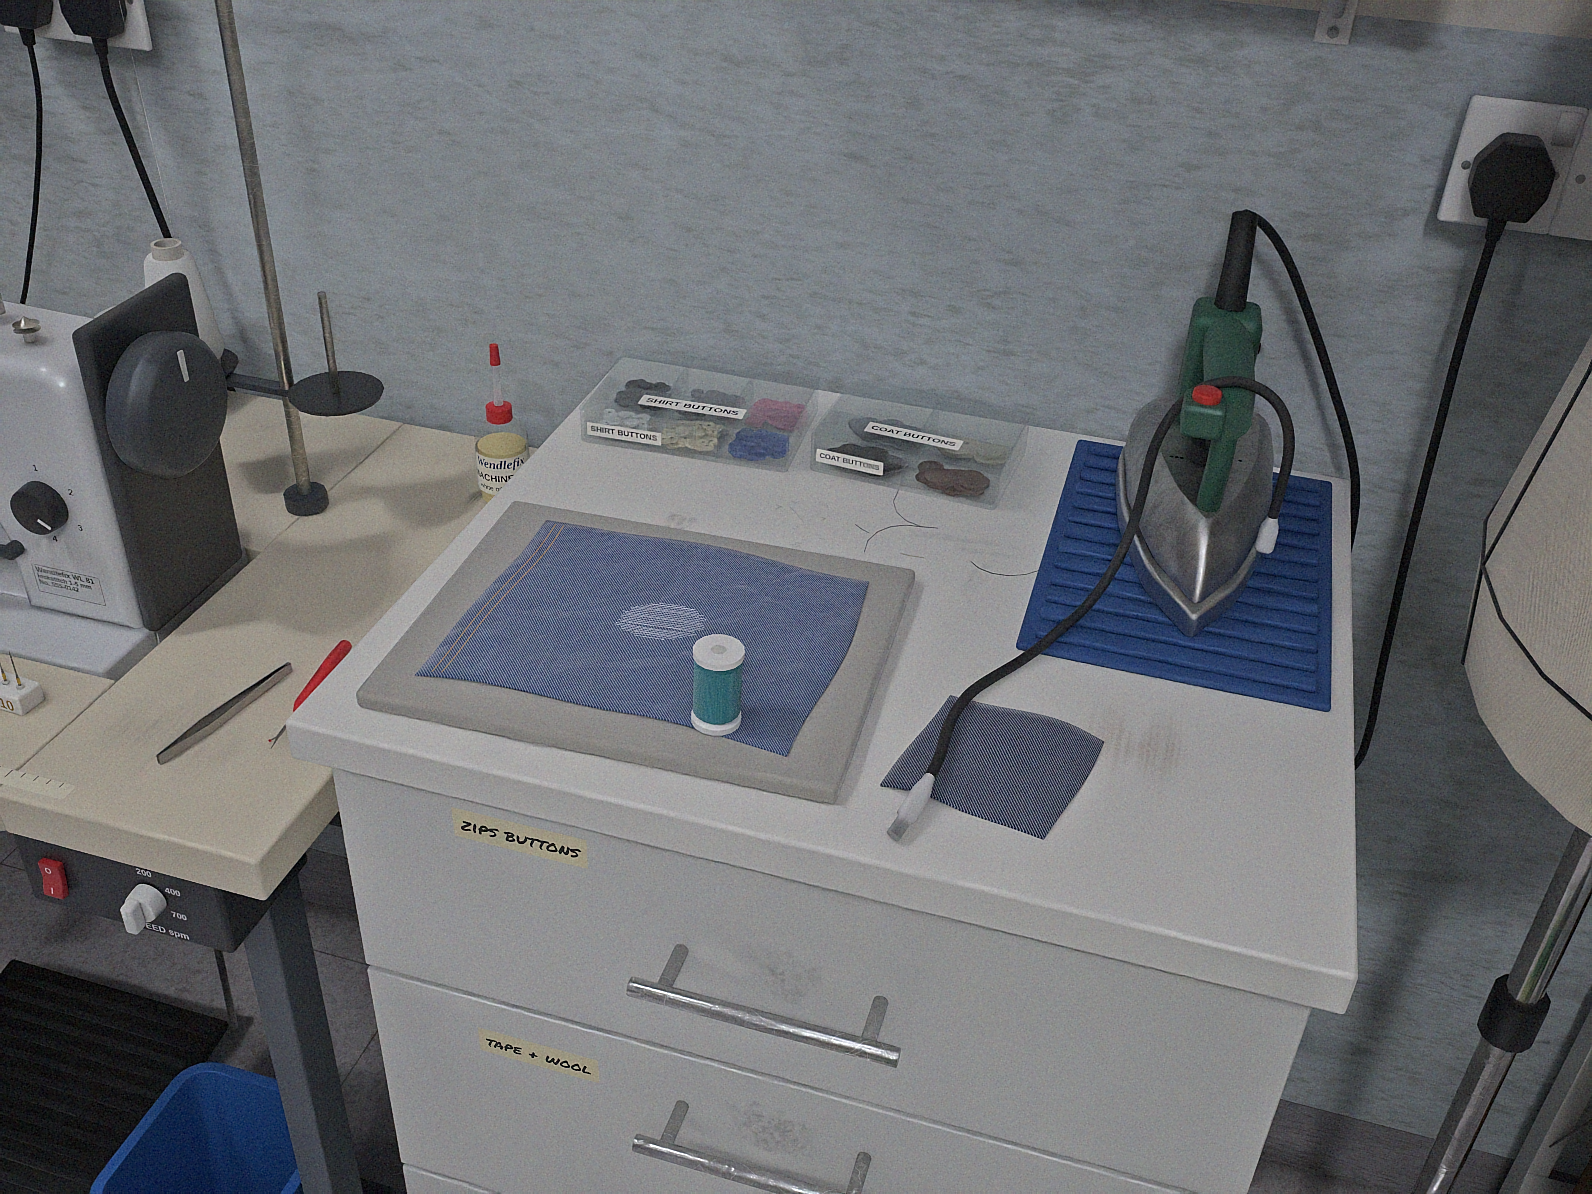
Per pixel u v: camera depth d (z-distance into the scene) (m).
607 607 0.988
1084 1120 0.916
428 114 1.289
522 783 0.870
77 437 1.037
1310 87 1.074
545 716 0.894
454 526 1.276
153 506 1.094
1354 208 1.109
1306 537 1.108
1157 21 1.080
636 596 0.999
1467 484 1.196
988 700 0.944
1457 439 1.179
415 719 0.908
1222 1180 0.908
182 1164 1.415
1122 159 1.139
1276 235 1.087
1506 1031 1.048
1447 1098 1.551
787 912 0.894
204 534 1.160
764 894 0.891
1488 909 1.409
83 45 1.352
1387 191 1.096
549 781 0.867
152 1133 1.365
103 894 1.021
